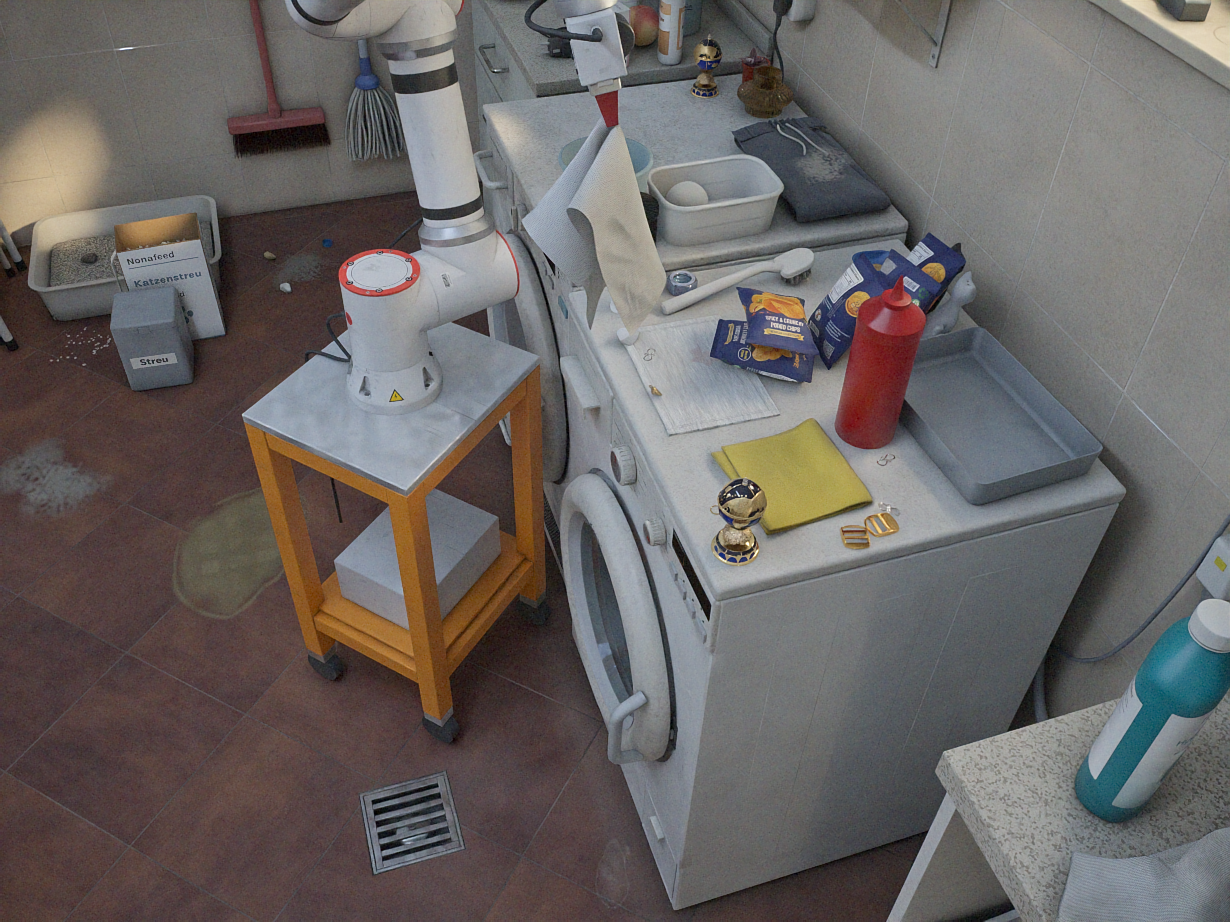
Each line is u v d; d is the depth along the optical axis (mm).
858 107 1966
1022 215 1587
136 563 2340
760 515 1216
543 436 1989
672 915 1826
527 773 2009
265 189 3316
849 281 1507
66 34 2851
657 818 1791
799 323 1446
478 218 1624
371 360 1634
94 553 2356
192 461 2568
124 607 2254
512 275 1674
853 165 1911
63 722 2054
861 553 1283
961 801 1043
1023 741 1070
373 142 3227
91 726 2050
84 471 2534
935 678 1544
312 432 1651
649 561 1508
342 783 1983
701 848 1680
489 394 1726
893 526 1309
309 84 3144
